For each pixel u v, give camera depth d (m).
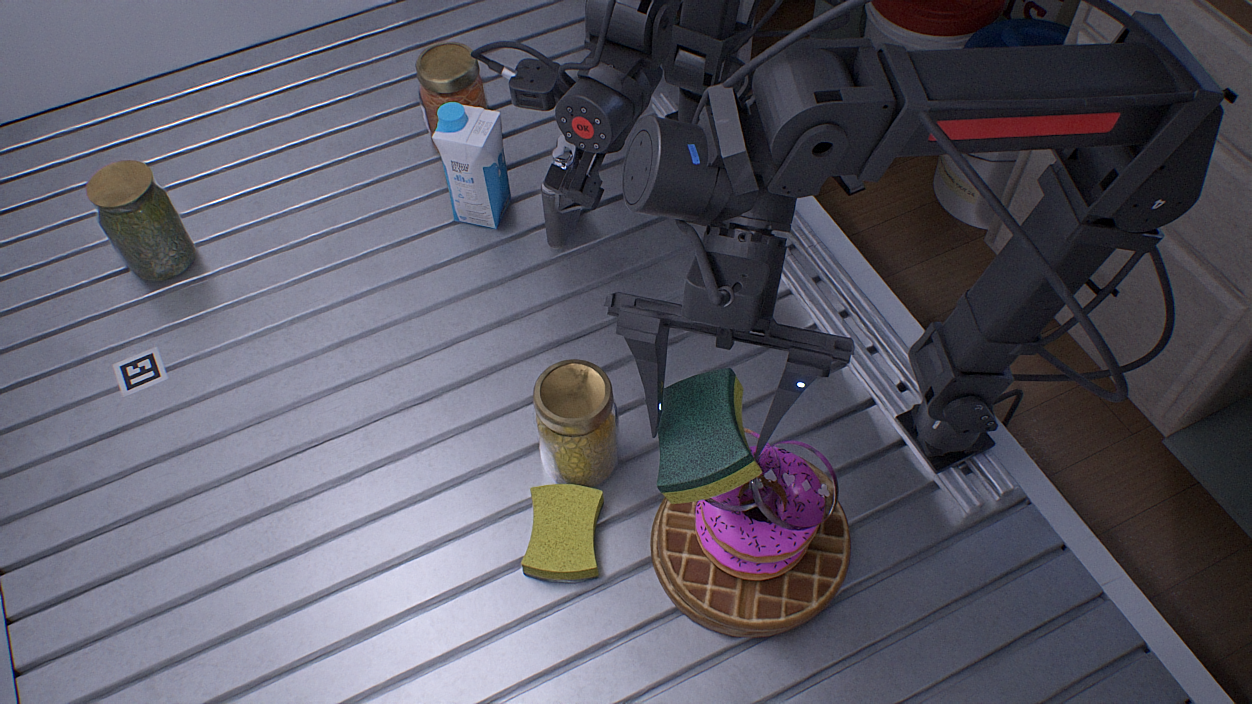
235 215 1.237
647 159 0.652
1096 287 1.892
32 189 1.271
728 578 0.922
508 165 1.274
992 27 2.215
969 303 0.860
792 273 1.137
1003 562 0.961
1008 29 2.191
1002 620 0.930
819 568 0.923
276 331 1.137
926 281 2.299
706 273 0.588
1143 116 0.647
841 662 0.924
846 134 0.623
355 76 1.374
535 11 1.442
